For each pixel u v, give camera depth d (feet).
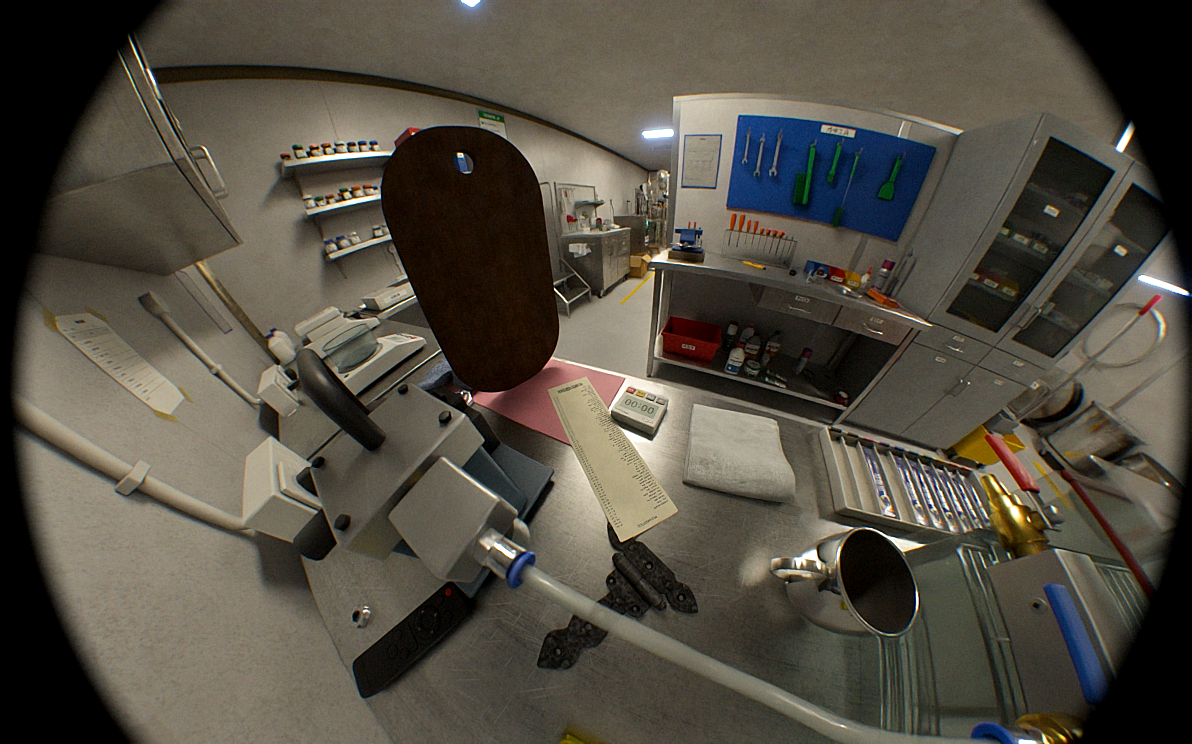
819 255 3.300
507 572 0.240
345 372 1.360
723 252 4.228
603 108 5.715
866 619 0.313
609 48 2.756
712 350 4.468
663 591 0.569
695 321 5.099
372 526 0.256
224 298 1.571
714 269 3.166
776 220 3.325
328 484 0.282
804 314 2.958
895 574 0.312
